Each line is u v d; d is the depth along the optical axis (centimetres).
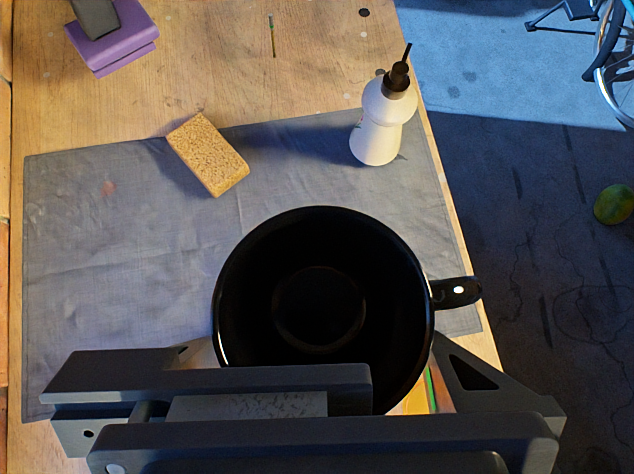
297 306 24.4
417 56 170.4
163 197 57.3
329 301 24.5
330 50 64.9
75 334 52.0
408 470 8.6
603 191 146.0
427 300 14.8
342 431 9.1
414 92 48.4
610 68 171.2
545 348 139.1
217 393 10.5
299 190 58.1
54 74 62.4
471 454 8.9
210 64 63.6
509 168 157.3
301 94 62.6
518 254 148.0
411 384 14.4
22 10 65.5
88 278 53.9
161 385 10.6
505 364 137.3
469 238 149.2
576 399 134.9
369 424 9.3
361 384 10.4
